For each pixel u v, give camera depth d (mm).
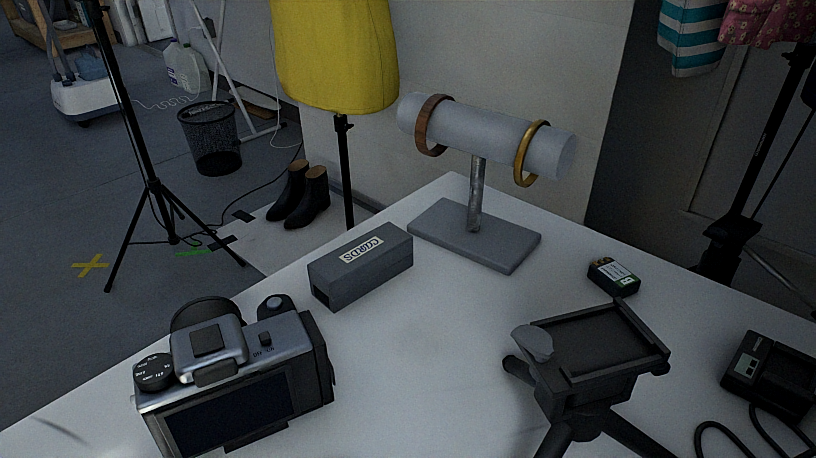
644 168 1666
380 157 2014
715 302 520
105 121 3018
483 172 558
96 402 432
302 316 400
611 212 1820
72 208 2260
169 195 1782
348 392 438
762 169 1433
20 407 1435
